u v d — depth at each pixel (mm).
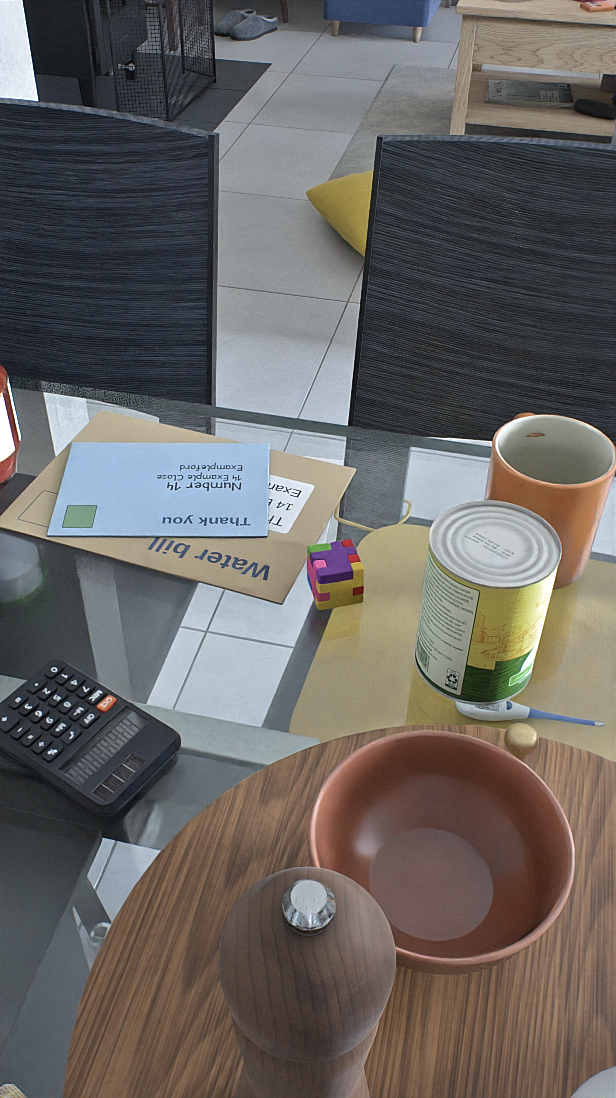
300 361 2338
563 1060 422
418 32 4267
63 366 1149
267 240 2823
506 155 957
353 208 2680
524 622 570
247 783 525
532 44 3052
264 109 3643
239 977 278
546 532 583
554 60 3067
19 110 1018
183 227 1008
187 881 482
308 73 3966
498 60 3104
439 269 1015
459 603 564
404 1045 426
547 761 537
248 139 3414
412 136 959
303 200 3034
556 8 2996
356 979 273
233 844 497
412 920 460
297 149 3349
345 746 543
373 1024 285
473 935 452
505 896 465
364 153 3316
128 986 443
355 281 2643
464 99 3197
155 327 1079
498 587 546
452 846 489
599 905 475
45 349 1144
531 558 566
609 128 3181
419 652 625
